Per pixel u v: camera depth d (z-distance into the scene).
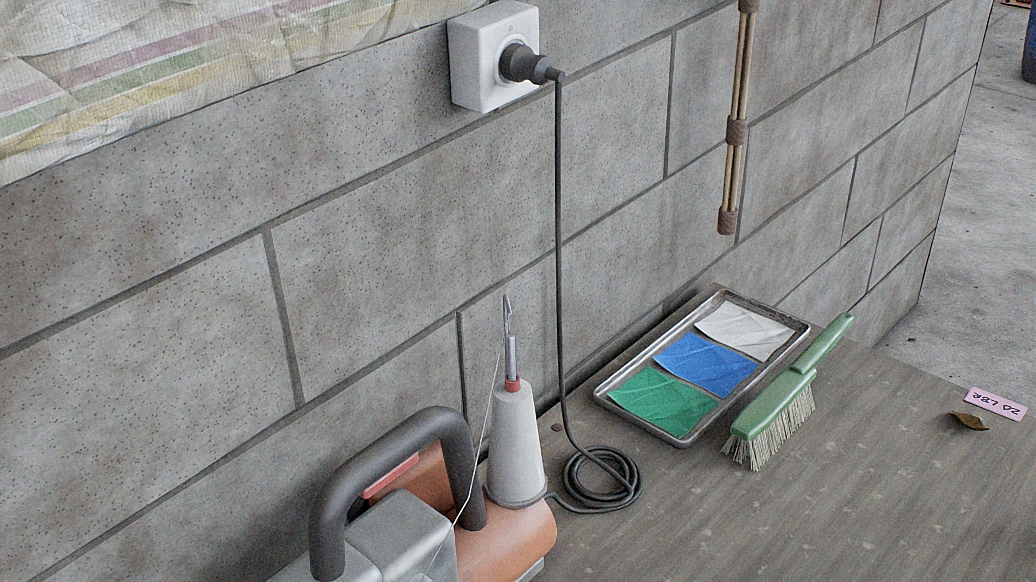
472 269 1.099
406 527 0.911
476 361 1.170
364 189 0.930
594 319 1.342
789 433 1.245
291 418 0.975
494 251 1.117
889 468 1.196
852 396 1.305
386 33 0.664
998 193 3.004
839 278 2.030
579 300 1.295
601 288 1.326
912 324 2.481
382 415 1.077
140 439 0.841
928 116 2.068
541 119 1.092
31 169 0.520
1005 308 2.525
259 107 0.807
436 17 0.689
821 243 1.880
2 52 0.487
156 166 0.757
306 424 0.992
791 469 1.199
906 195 2.154
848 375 1.340
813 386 1.323
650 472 1.201
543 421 1.281
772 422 1.216
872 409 1.283
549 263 1.209
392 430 0.868
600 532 1.126
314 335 0.952
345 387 1.015
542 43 1.046
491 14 0.933
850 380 1.331
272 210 0.857
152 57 0.550
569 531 1.129
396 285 1.014
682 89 1.294
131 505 0.861
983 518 1.129
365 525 0.914
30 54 0.498
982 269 2.672
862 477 1.185
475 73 0.928
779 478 1.188
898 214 2.161
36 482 0.781
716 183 1.463
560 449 1.238
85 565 0.850
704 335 1.415
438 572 0.924
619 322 1.398
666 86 1.260
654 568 1.083
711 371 1.345
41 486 0.786
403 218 0.985
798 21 1.468
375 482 0.857
